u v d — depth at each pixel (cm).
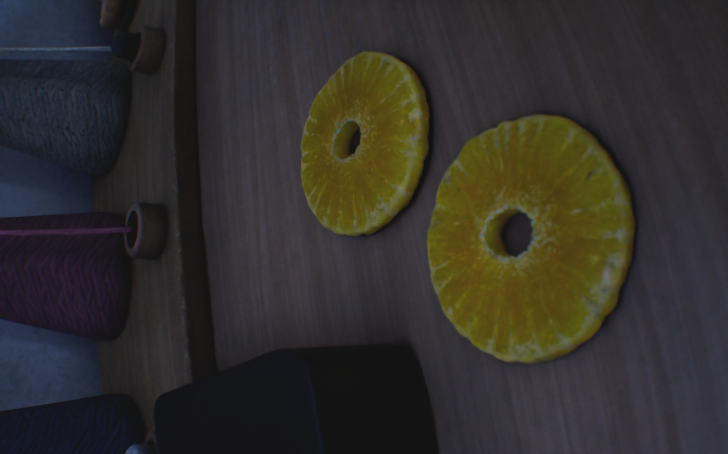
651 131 14.5
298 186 26.6
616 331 14.9
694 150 13.5
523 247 17.5
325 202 23.5
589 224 14.9
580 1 16.4
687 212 13.6
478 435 17.9
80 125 39.8
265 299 27.9
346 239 23.7
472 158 18.1
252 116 30.5
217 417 21.0
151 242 32.6
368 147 21.8
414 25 21.9
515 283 16.5
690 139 13.6
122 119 41.5
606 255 14.5
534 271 16.0
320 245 25.0
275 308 27.2
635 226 14.7
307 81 26.9
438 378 19.5
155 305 34.0
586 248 14.9
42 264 33.9
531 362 16.1
